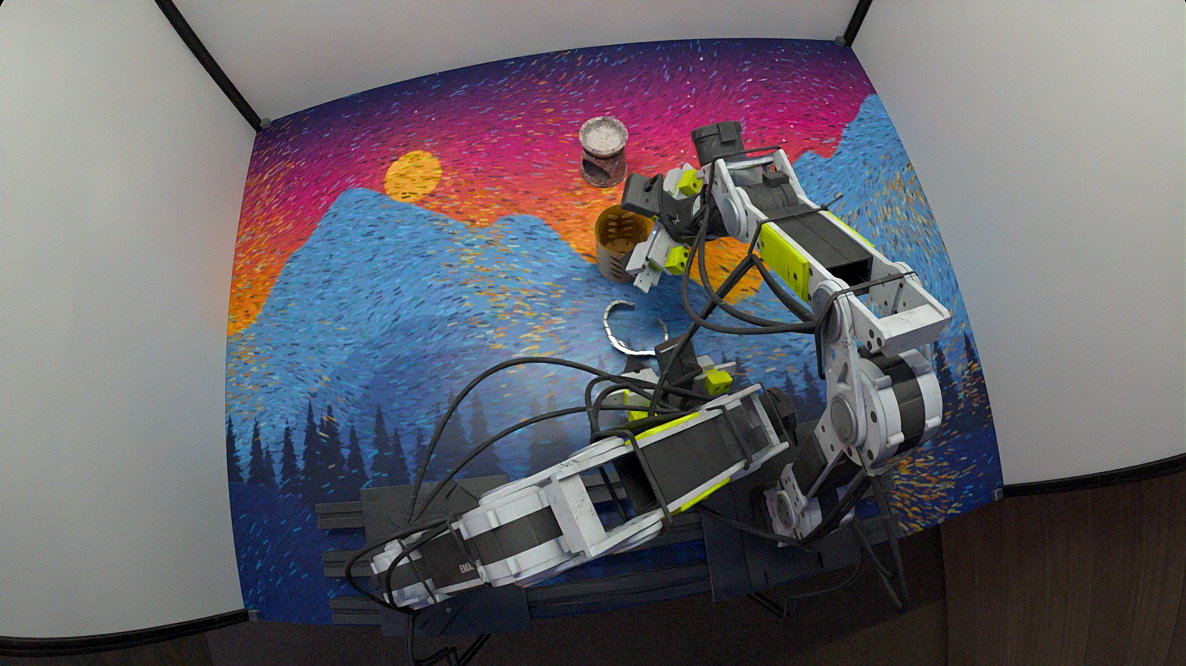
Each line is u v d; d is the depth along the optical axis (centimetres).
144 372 59.0
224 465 76.5
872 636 130.3
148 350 60.6
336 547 73.9
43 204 36.2
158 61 58.4
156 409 60.7
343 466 77.5
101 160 48.2
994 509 110.3
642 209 61.7
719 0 89.0
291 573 72.5
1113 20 28.2
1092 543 70.0
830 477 47.6
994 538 109.3
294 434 78.9
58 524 34.2
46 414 36.4
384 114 95.9
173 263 68.5
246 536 74.0
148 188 61.0
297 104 95.6
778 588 136.4
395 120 95.3
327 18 76.4
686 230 59.4
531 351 82.0
